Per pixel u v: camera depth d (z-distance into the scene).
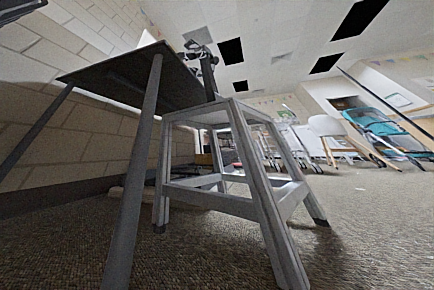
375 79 3.462
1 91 0.586
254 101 6.124
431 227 0.414
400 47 3.275
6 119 0.571
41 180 0.598
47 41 0.816
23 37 0.720
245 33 2.849
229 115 0.438
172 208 0.571
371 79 3.560
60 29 0.914
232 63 3.806
